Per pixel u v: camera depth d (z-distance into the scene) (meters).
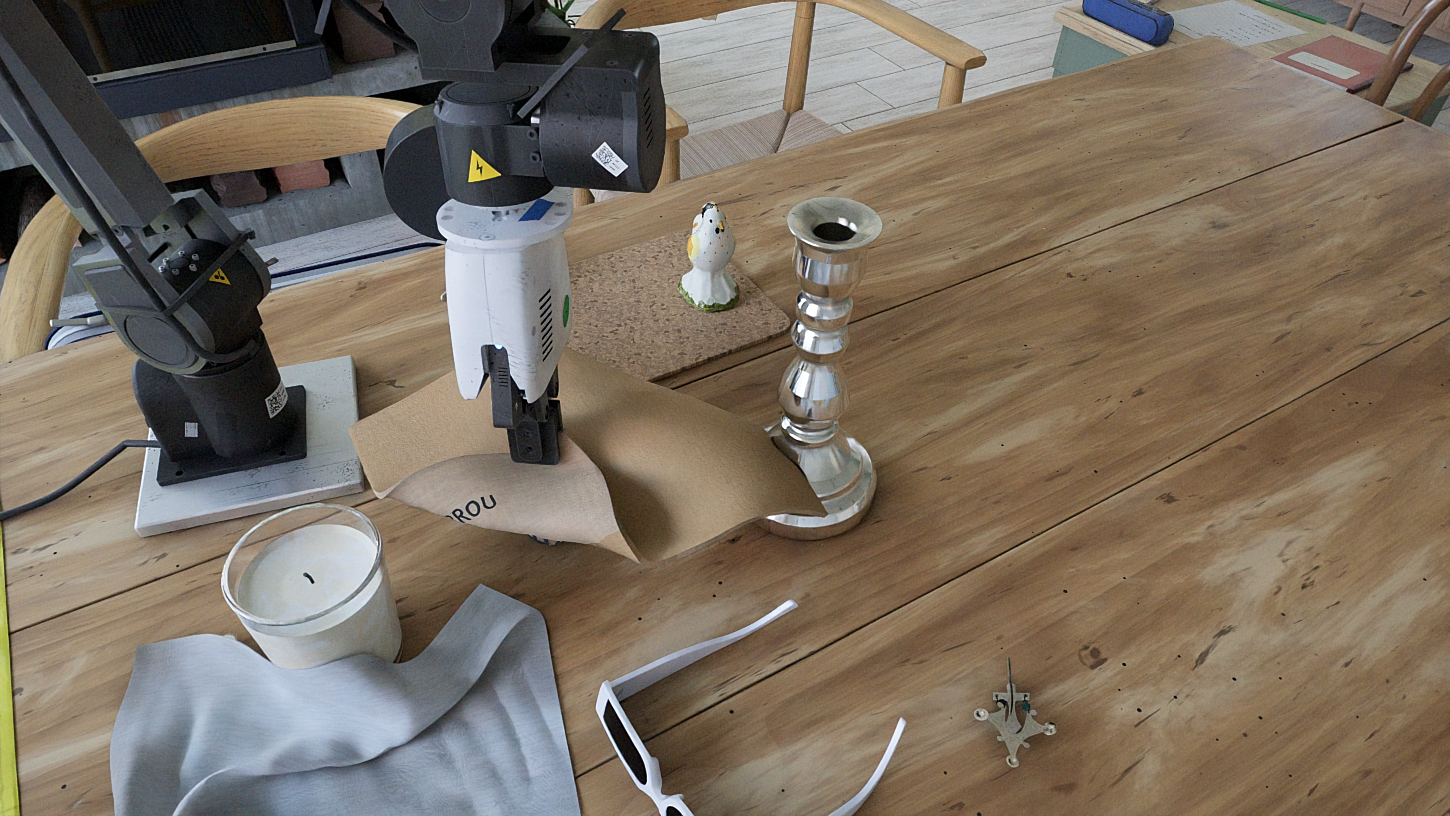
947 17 3.436
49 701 0.566
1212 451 0.744
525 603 0.625
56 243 1.022
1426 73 1.744
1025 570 0.654
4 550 0.646
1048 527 0.684
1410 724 0.576
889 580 0.646
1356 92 1.673
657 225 0.963
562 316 0.578
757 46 3.204
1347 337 0.856
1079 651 0.608
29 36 0.516
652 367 0.795
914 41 1.518
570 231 0.951
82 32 1.818
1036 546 0.670
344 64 2.152
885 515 0.688
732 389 0.784
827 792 0.536
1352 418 0.776
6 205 2.197
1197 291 0.902
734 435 0.637
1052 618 0.626
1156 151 1.105
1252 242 0.968
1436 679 0.599
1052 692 0.586
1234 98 1.216
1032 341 0.841
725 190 1.017
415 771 0.537
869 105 2.898
